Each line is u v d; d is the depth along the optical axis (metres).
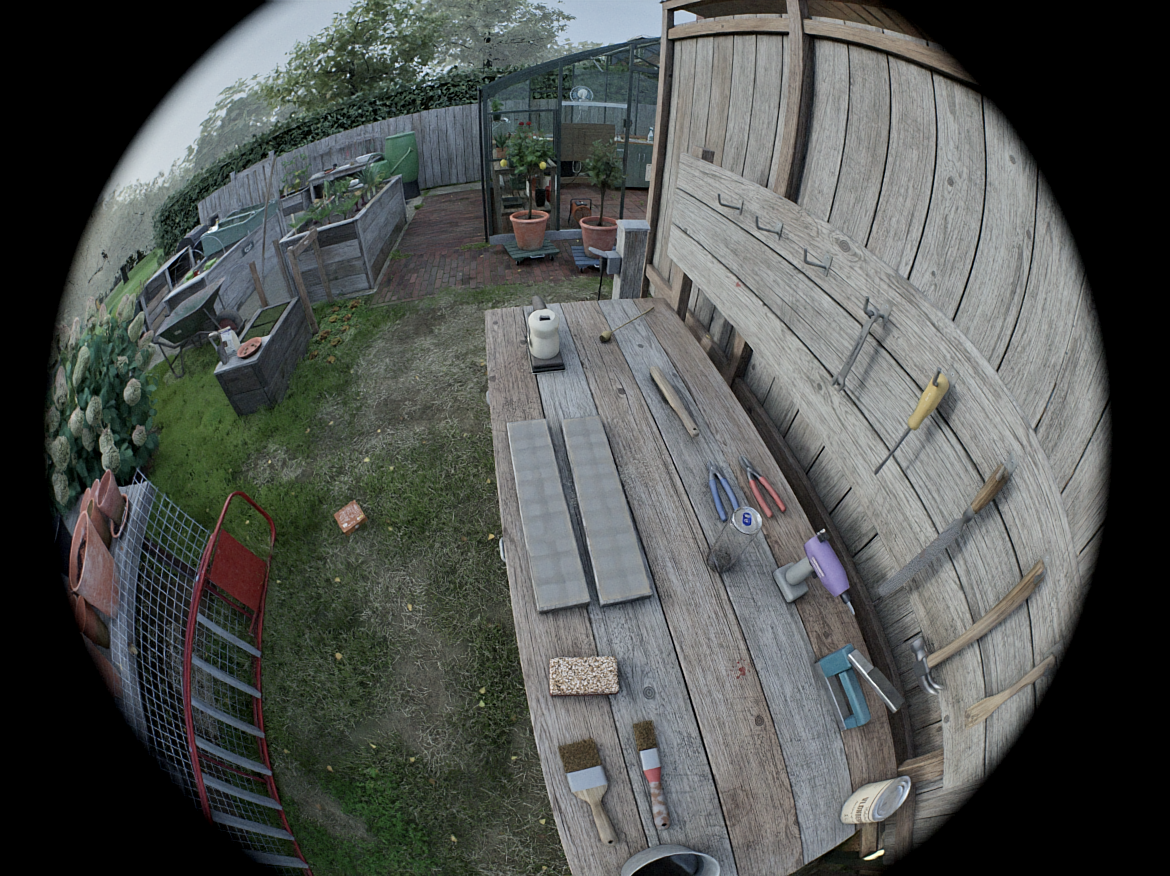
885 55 0.265
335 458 1.920
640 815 0.423
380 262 3.503
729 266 0.967
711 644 0.638
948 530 0.380
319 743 0.949
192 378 2.431
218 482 1.705
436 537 1.652
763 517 0.823
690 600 0.699
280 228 3.976
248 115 14.186
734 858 0.323
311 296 3.103
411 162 5.185
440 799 0.909
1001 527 0.292
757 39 0.669
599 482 0.852
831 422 0.696
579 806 0.437
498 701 1.212
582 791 0.448
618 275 1.520
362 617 1.377
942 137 0.303
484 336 2.679
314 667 1.180
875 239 0.666
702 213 1.032
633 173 5.550
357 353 2.536
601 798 0.441
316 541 1.578
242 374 1.897
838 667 0.517
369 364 2.470
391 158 4.989
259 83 12.644
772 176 0.955
